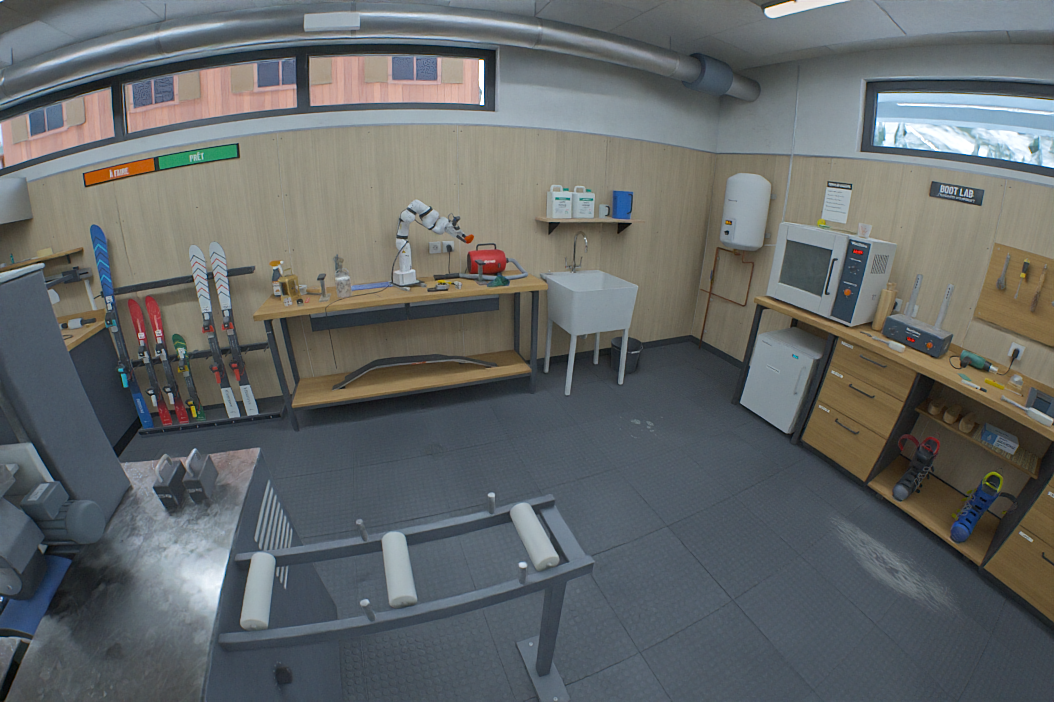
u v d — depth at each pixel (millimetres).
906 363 1525
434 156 2473
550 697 1021
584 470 2186
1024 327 1185
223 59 1772
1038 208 1021
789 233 2183
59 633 338
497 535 1744
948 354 1579
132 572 507
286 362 2643
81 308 1874
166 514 662
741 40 2109
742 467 2144
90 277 1842
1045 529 801
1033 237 1079
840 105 2015
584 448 2378
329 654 990
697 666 1100
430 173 2511
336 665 1013
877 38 1482
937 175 1537
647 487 2039
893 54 1537
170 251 2041
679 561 1566
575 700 1027
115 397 1998
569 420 2669
